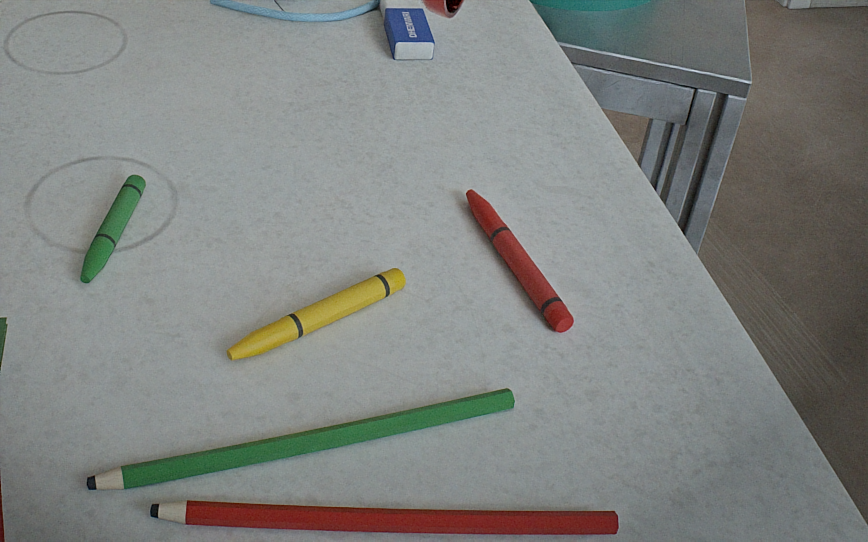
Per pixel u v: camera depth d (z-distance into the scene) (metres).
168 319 0.425
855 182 1.685
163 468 0.356
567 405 0.399
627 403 0.401
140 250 0.458
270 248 0.465
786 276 1.483
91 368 0.400
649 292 0.455
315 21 0.634
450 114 0.563
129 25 0.619
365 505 0.356
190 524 0.343
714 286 0.460
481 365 0.414
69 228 0.467
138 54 0.593
